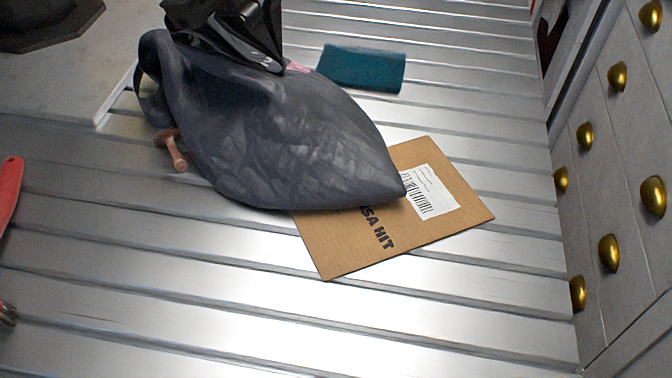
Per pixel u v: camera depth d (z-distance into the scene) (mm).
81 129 647
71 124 652
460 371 452
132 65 715
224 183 562
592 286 1191
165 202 571
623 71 1191
